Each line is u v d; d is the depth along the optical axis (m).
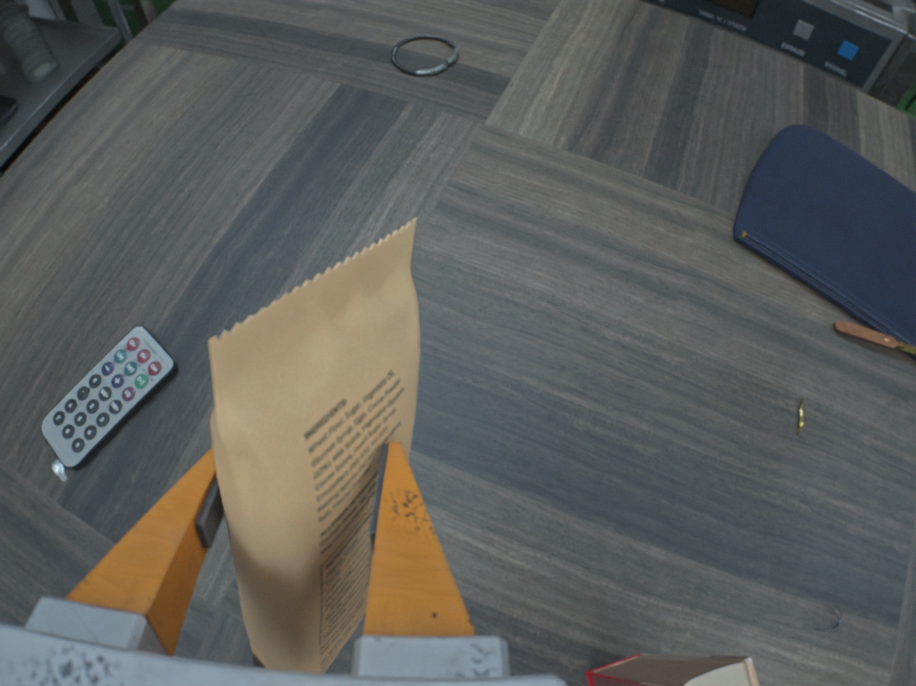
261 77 0.564
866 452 0.402
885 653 0.335
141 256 0.466
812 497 0.388
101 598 0.104
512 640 0.348
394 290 0.160
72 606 0.098
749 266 0.474
